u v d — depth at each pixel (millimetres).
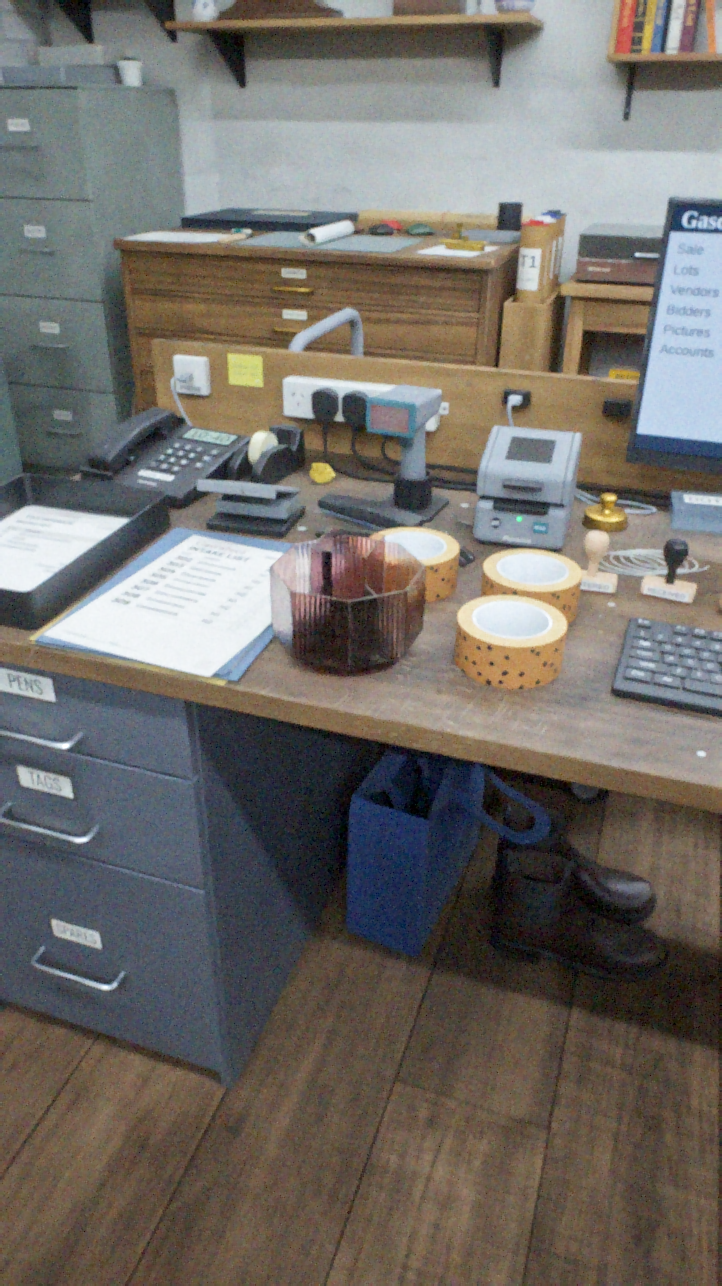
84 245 3070
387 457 1479
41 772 1116
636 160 2989
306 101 3234
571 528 1280
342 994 1489
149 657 948
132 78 3221
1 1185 1219
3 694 1074
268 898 1347
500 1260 1144
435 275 2587
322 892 1620
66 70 2938
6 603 1003
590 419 1393
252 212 3285
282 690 914
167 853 1112
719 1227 1181
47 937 1284
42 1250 1150
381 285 2650
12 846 1210
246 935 1285
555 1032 1430
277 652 979
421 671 948
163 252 2804
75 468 3518
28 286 3213
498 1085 1351
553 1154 1262
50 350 3307
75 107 2861
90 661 968
